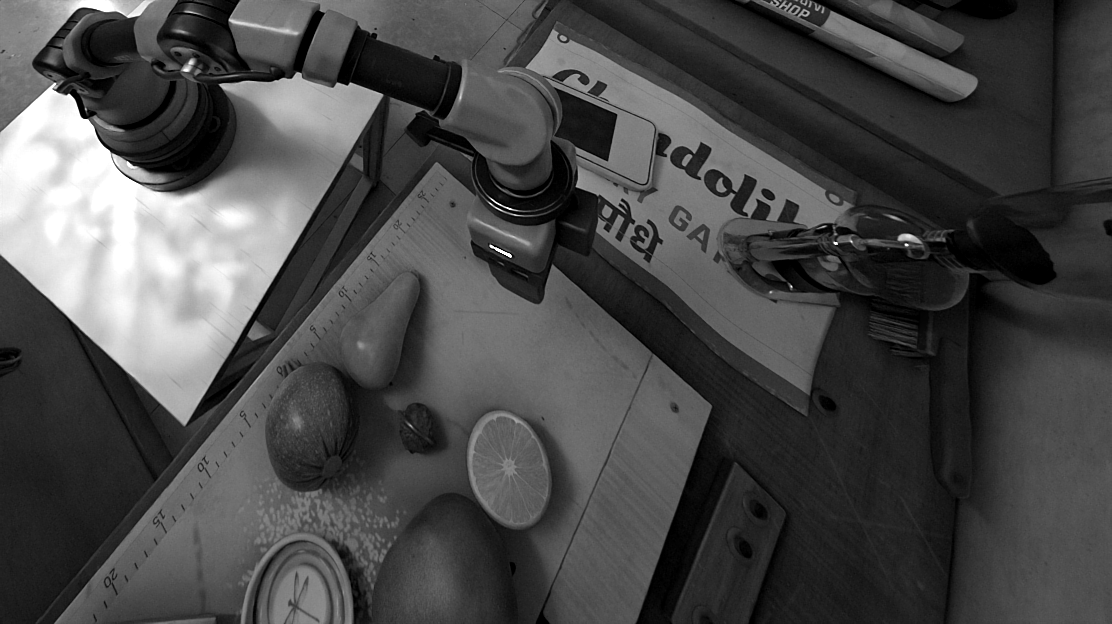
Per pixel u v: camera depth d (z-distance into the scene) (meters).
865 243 0.414
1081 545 0.375
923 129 0.591
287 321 1.039
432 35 1.669
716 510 0.427
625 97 0.700
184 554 0.399
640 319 0.531
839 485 0.450
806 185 0.622
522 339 0.491
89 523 0.715
